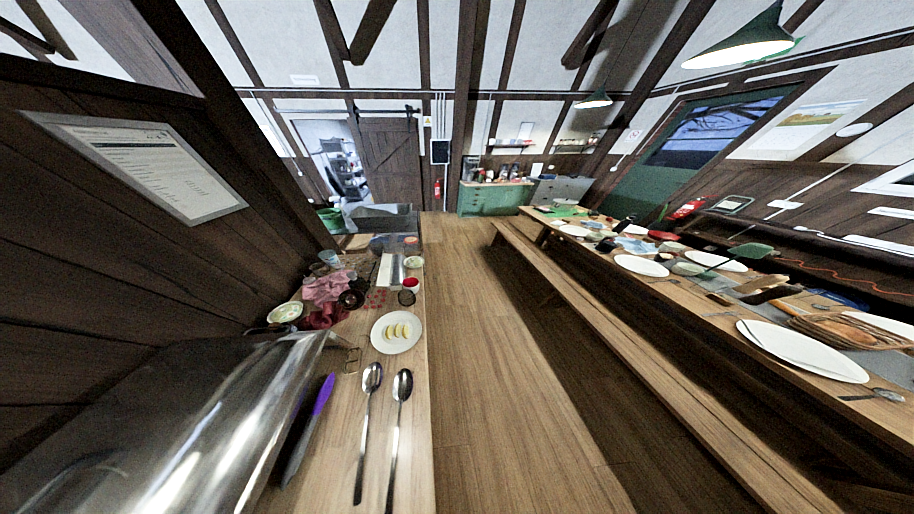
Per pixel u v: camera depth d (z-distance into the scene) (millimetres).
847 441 686
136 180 429
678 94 2231
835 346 667
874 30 1270
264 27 1900
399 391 497
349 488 359
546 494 749
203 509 220
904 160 1220
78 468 230
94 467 230
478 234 2935
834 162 1425
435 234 2947
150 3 455
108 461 235
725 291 936
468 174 3045
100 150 384
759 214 1761
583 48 2202
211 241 576
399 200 3654
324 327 640
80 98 369
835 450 704
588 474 793
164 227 474
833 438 705
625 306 1612
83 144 361
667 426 926
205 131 584
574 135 2976
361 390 503
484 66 2258
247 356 355
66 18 1768
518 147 3056
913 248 1180
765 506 524
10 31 1676
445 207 3925
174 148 501
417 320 686
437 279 1956
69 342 337
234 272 637
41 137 327
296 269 941
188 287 511
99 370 365
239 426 278
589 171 3348
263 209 774
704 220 2061
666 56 2207
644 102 2565
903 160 1222
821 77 1440
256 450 280
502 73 2319
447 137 2852
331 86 2292
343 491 356
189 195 525
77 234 354
